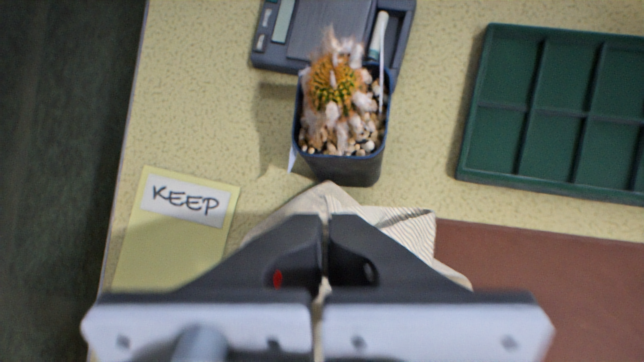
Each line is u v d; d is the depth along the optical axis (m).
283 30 0.386
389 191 0.388
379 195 0.390
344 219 0.135
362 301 0.081
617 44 0.354
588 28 0.367
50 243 1.270
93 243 1.251
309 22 0.380
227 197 0.406
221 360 0.076
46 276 1.271
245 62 0.408
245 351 0.082
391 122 0.389
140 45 0.424
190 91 0.416
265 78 0.406
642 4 0.361
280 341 0.080
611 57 0.359
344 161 0.332
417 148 0.385
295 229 0.129
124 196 0.424
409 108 0.387
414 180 0.385
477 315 0.078
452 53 0.382
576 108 0.363
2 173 1.295
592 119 0.359
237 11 0.410
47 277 1.270
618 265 0.361
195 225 0.411
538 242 0.370
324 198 0.145
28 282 1.279
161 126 0.419
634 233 0.360
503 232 0.374
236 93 0.409
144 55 0.423
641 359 0.357
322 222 0.141
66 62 1.270
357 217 0.137
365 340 0.080
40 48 1.283
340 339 0.080
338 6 0.377
